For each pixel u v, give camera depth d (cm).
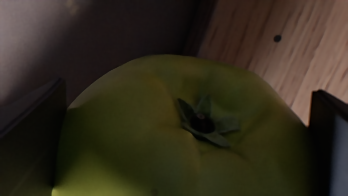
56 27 21.6
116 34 21.7
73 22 21.5
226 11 19.3
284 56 20.1
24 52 22.1
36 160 11.5
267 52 20.1
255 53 20.1
